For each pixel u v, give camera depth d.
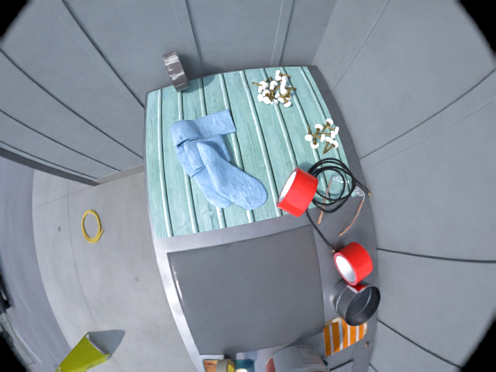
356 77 0.383
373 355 0.342
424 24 0.087
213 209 0.450
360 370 0.329
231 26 0.386
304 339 0.382
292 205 0.365
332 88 0.513
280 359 0.333
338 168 0.464
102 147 0.827
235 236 0.439
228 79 0.521
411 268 0.284
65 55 0.225
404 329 0.243
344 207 0.452
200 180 0.453
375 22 0.206
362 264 0.326
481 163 0.084
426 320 0.173
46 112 0.362
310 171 0.462
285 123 0.492
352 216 0.448
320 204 0.429
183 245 0.434
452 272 0.140
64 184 1.370
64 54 0.219
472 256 0.095
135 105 0.614
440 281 0.173
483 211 0.082
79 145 0.702
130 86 0.508
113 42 0.298
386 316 0.347
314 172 0.461
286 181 0.463
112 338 1.073
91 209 1.328
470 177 0.117
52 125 0.449
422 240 0.256
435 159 0.206
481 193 0.089
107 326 1.103
